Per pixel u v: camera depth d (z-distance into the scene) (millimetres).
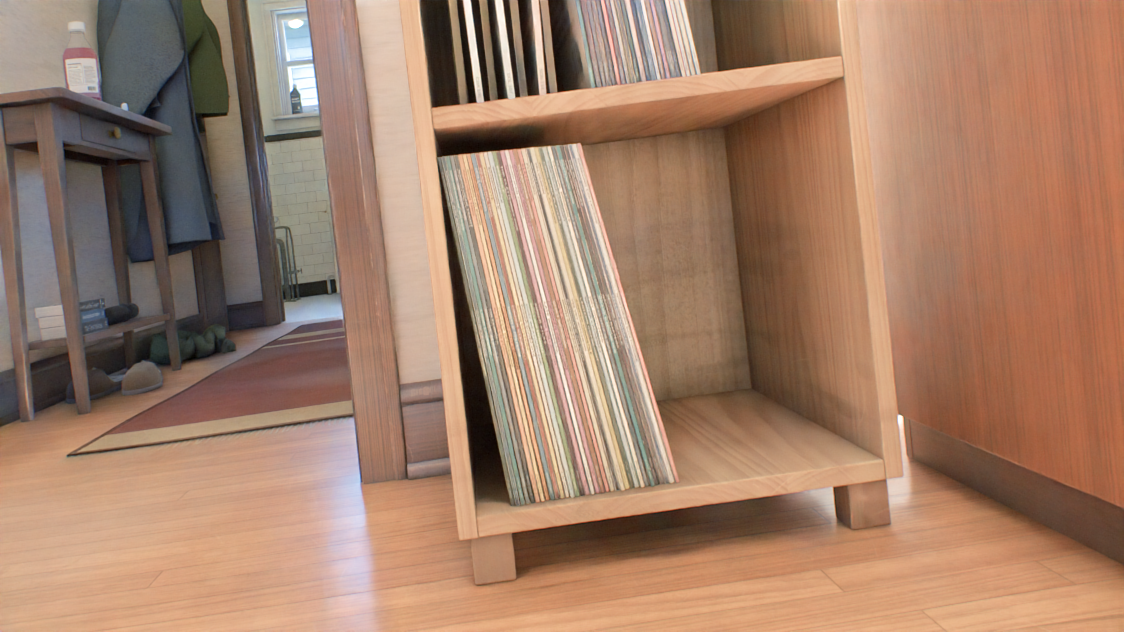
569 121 912
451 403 832
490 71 890
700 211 1240
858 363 887
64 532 1220
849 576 766
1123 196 631
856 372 894
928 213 904
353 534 1051
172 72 3223
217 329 3355
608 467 858
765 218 1110
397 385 1259
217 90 3567
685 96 841
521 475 853
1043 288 733
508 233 848
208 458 1576
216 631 825
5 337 2390
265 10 7062
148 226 3290
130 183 3237
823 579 767
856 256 864
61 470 1635
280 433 1712
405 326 1278
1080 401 701
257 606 872
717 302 1242
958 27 815
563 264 851
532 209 853
